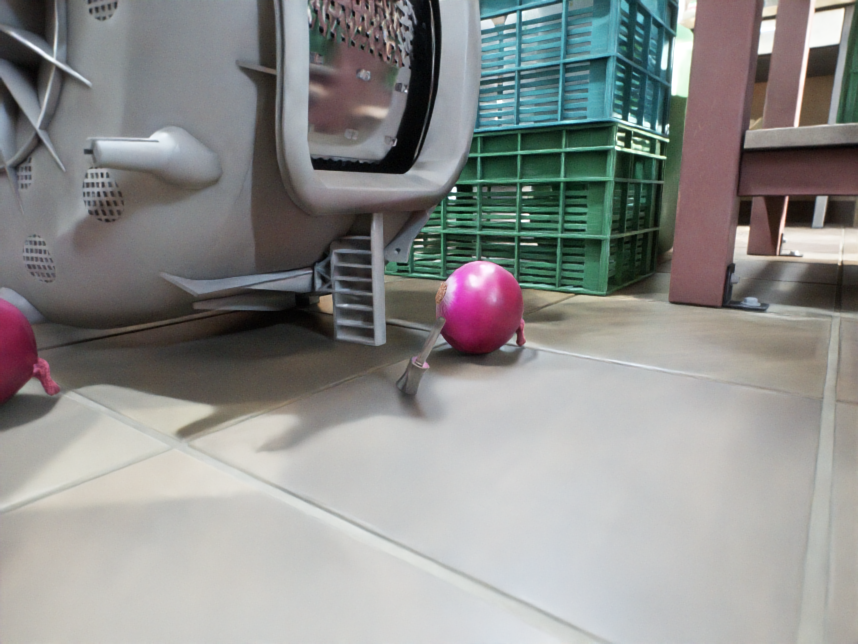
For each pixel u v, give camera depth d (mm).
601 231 724
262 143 349
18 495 252
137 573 198
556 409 348
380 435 311
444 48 507
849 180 566
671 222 1115
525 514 234
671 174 1078
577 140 719
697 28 605
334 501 244
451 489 254
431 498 246
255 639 168
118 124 329
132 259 373
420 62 506
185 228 361
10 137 394
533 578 195
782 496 247
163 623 175
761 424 324
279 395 377
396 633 170
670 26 846
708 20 597
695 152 629
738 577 195
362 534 224
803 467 273
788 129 577
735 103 597
